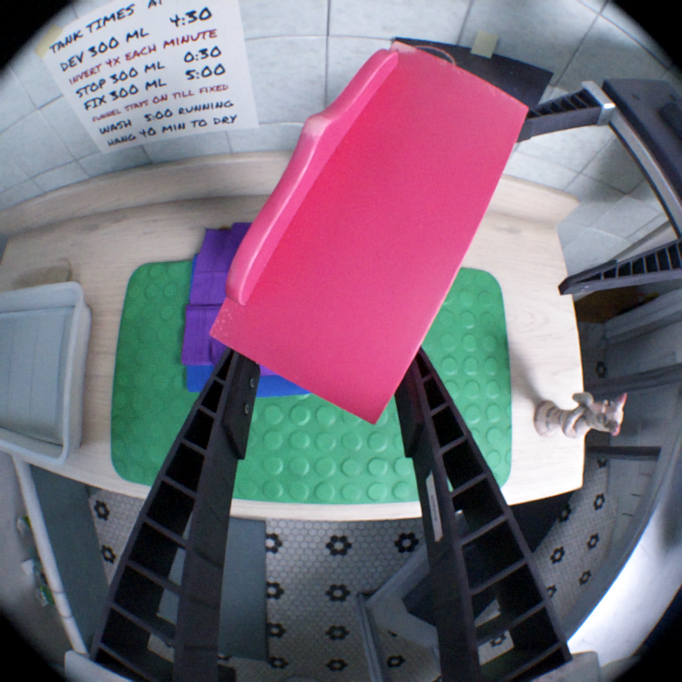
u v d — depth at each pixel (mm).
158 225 379
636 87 92
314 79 235
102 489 1066
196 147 313
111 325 347
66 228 374
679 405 408
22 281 352
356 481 322
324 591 1040
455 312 367
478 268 386
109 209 377
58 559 557
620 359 1189
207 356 329
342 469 324
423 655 966
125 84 196
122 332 342
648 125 93
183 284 358
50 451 271
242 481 315
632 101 96
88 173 310
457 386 349
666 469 357
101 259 365
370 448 330
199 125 279
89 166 298
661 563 294
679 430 375
